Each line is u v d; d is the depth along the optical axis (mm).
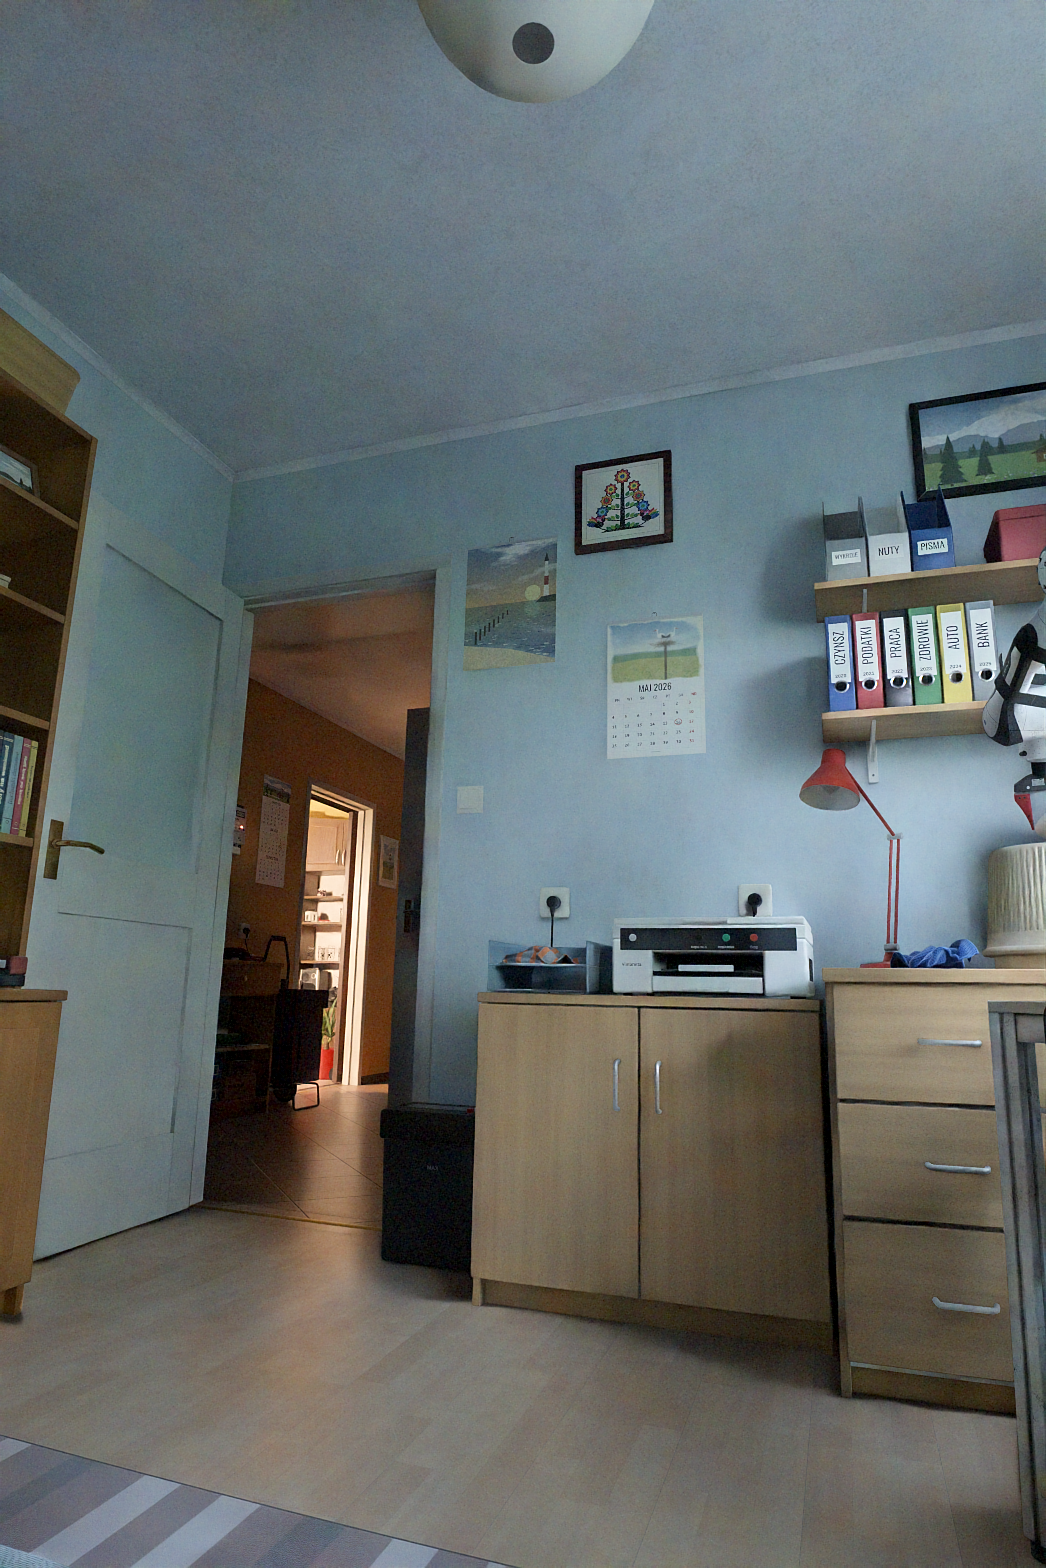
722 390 2720
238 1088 4720
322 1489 1226
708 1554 1099
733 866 2412
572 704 2665
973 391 2467
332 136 1948
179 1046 2738
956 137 1907
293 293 2407
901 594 2268
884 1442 1388
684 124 1902
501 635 2789
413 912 4056
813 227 2155
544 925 2550
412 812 4229
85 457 2288
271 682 5555
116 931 2506
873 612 2193
